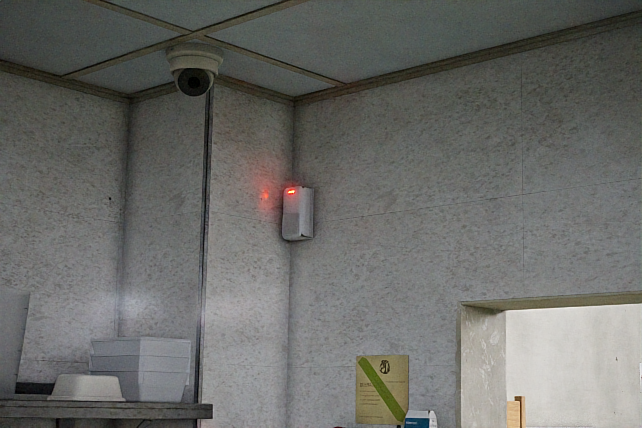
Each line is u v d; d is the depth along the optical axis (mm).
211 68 2084
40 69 2253
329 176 2328
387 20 1925
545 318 3638
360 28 1969
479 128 2071
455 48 2067
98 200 2352
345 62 2165
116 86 2363
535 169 1971
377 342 2170
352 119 2305
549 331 3648
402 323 2133
